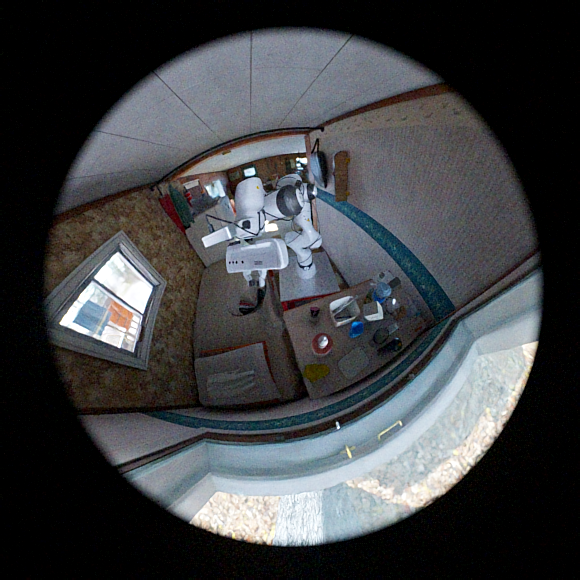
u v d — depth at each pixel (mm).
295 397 771
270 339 1020
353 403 319
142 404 243
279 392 751
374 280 821
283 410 537
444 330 284
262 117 454
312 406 485
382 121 274
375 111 252
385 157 449
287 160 4700
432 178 262
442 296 435
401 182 462
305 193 602
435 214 347
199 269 1696
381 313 525
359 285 824
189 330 1111
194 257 1594
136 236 522
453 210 237
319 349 516
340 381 513
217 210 1322
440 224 341
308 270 1042
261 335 1052
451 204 234
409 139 234
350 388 554
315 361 601
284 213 353
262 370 728
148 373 402
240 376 639
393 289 719
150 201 632
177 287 1097
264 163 4556
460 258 277
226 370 678
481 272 175
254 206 295
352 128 485
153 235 742
